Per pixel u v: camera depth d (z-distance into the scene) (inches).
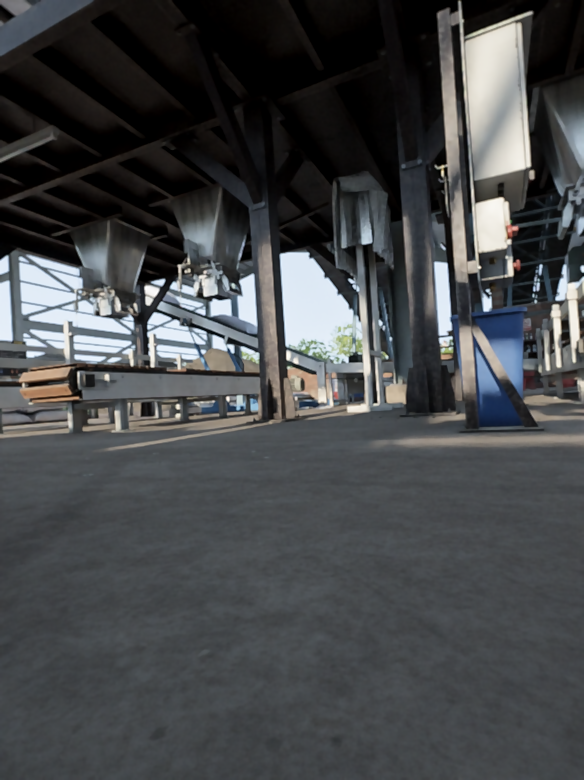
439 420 83.47
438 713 8.20
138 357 206.43
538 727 7.73
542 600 12.19
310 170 156.77
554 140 126.72
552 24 107.27
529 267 554.06
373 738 7.71
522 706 8.25
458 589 13.15
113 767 7.46
